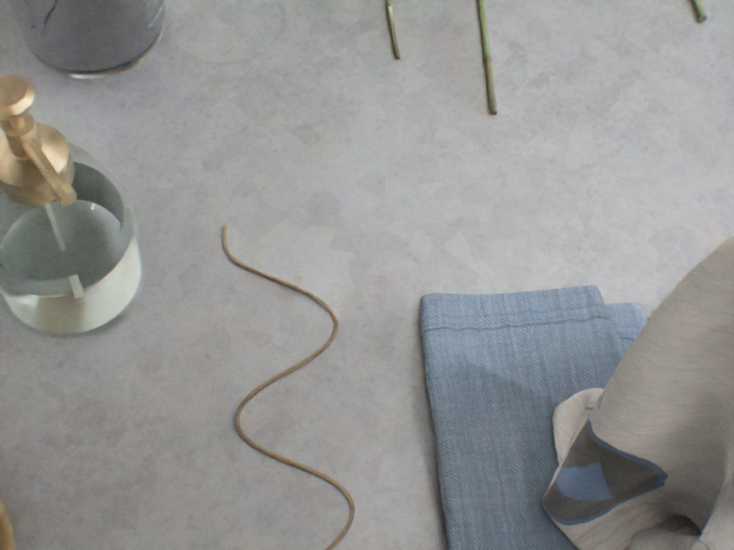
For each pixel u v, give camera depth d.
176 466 0.694
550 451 0.691
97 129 0.801
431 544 0.676
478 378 0.709
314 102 0.814
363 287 0.750
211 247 0.761
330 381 0.720
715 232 0.772
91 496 0.685
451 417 0.690
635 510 0.660
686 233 0.771
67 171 0.650
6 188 0.644
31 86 0.610
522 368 0.714
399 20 0.848
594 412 0.600
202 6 0.851
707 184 0.789
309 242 0.764
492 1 0.857
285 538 0.676
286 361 0.726
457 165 0.793
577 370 0.714
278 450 0.700
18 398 0.712
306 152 0.795
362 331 0.736
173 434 0.703
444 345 0.715
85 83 0.819
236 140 0.799
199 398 0.714
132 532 0.676
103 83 0.819
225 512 0.682
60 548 0.671
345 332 0.735
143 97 0.814
